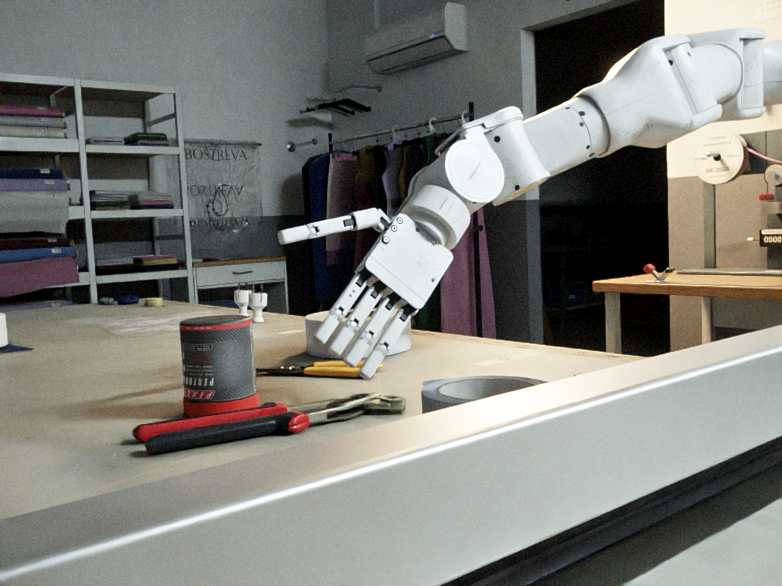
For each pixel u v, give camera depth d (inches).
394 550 7.62
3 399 35.65
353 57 228.65
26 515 6.42
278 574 6.80
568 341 264.80
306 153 235.10
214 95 215.67
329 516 7.12
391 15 213.32
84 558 5.76
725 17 94.37
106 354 48.06
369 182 200.12
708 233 90.87
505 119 35.41
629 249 303.43
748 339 13.41
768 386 12.38
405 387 34.14
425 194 33.39
